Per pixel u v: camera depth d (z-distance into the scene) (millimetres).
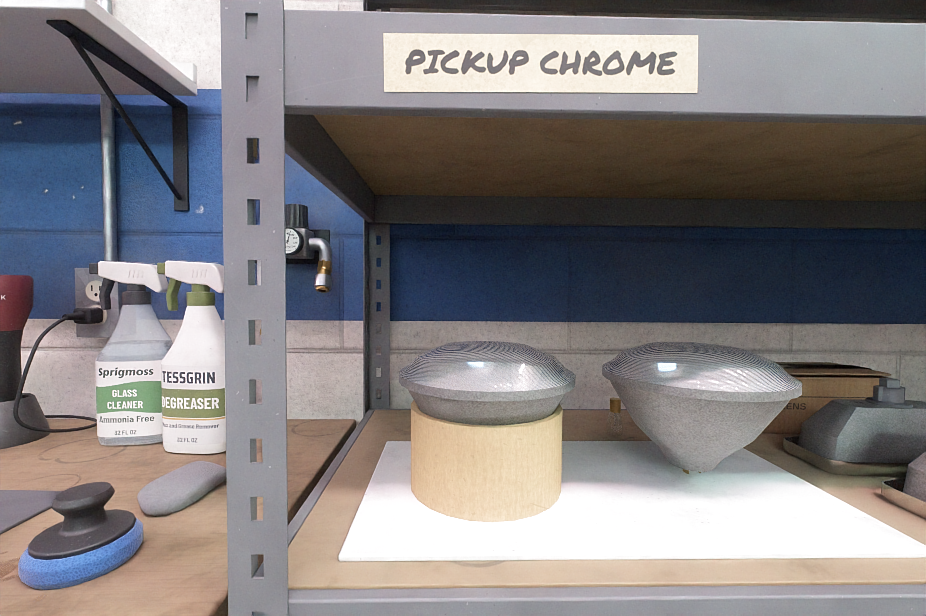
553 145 460
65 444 601
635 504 391
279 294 266
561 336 755
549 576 300
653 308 757
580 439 580
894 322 767
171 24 720
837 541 335
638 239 751
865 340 767
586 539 335
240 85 260
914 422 480
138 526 360
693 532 346
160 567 337
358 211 608
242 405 268
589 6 701
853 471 466
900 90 272
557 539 335
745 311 761
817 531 349
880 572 307
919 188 635
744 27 268
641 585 294
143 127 726
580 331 755
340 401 751
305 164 383
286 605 273
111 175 711
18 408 604
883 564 316
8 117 720
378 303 746
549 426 379
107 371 584
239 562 272
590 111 269
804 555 321
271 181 263
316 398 749
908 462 474
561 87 267
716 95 270
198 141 728
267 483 270
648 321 757
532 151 481
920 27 271
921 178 580
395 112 270
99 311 681
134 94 686
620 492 415
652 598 282
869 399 511
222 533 384
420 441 391
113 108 713
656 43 267
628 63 267
